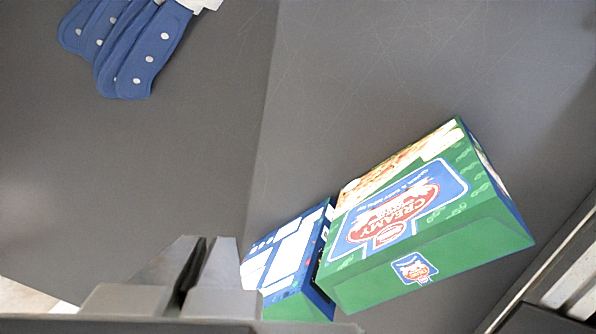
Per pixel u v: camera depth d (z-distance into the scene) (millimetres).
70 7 329
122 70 313
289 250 311
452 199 193
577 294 290
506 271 337
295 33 284
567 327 293
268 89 314
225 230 414
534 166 283
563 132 266
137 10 288
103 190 439
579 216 283
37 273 579
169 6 277
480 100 271
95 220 472
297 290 242
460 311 375
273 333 62
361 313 418
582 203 285
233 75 317
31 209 499
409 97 284
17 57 375
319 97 305
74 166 432
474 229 181
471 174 199
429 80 274
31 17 346
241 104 329
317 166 338
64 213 483
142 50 302
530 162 283
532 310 294
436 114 285
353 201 292
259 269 327
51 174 451
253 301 80
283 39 289
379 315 412
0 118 427
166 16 283
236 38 300
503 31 246
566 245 291
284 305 251
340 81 293
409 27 260
